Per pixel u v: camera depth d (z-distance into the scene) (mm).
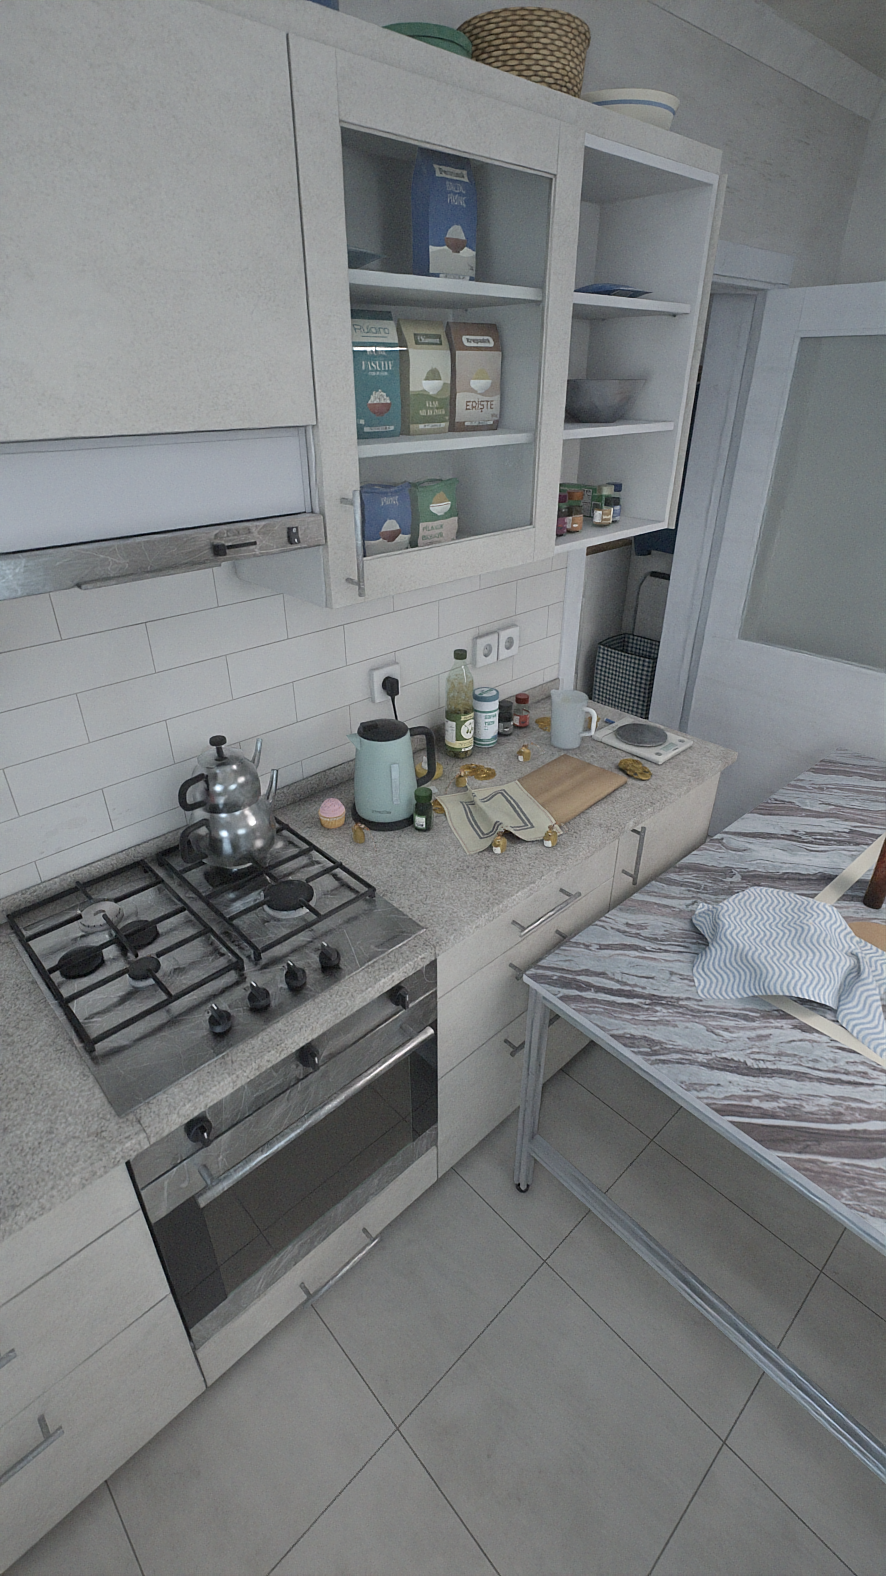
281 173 936
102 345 870
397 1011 1345
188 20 813
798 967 1382
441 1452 1390
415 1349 1536
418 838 1615
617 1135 1966
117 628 1320
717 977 1452
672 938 1574
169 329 913
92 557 946
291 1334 1560
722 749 1994
